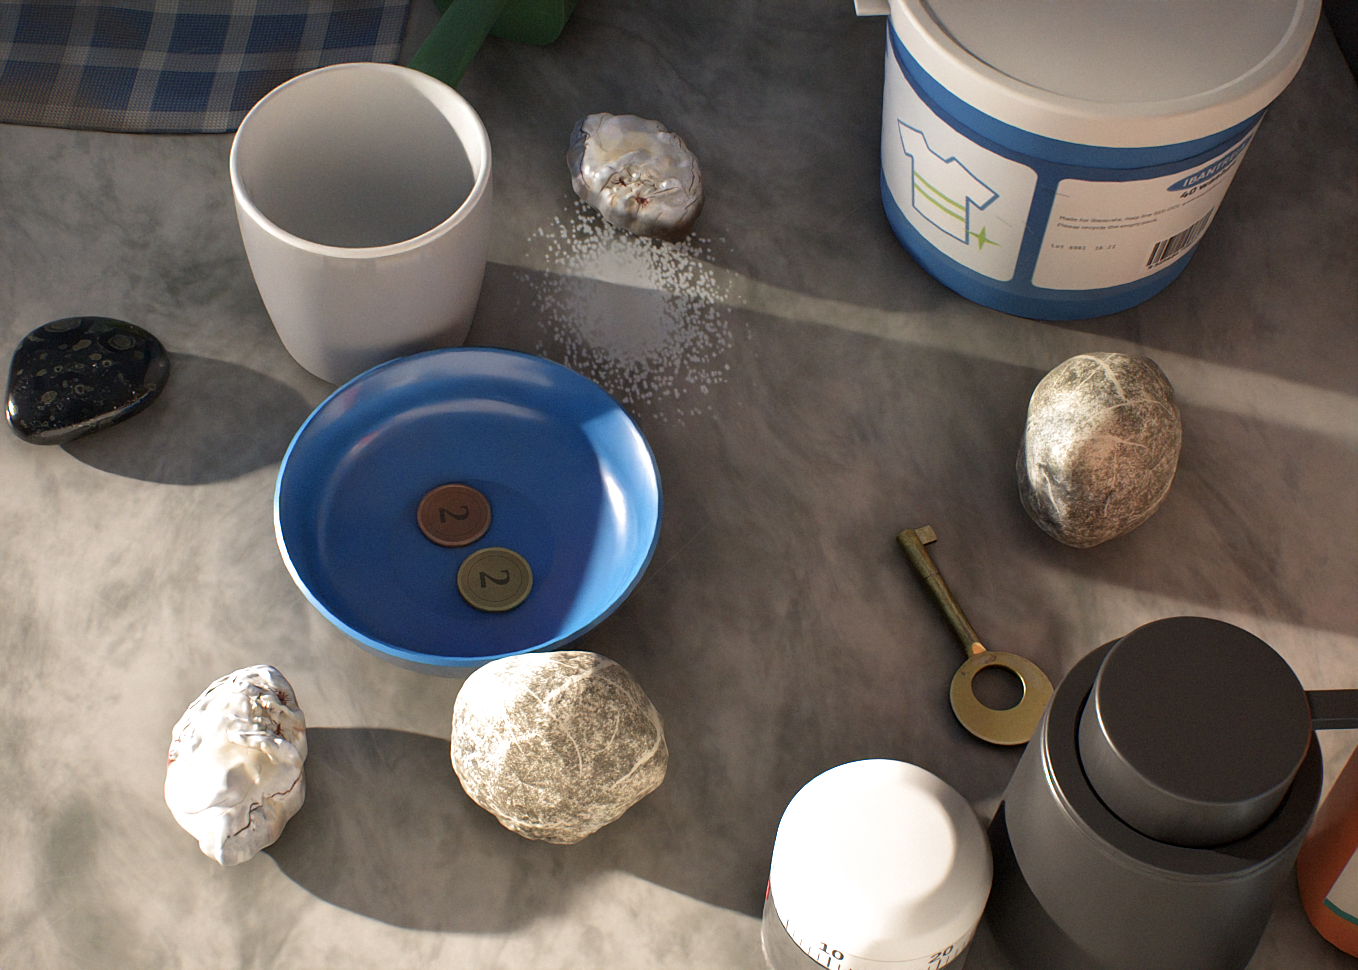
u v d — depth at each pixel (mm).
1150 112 758
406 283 774
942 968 682
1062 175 788
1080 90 764
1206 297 870
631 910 725
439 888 726
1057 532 785
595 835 738
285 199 827
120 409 808
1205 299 869
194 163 888
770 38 936
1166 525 812
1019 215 812
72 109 900
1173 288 872
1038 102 759
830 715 766
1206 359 854
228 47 921
